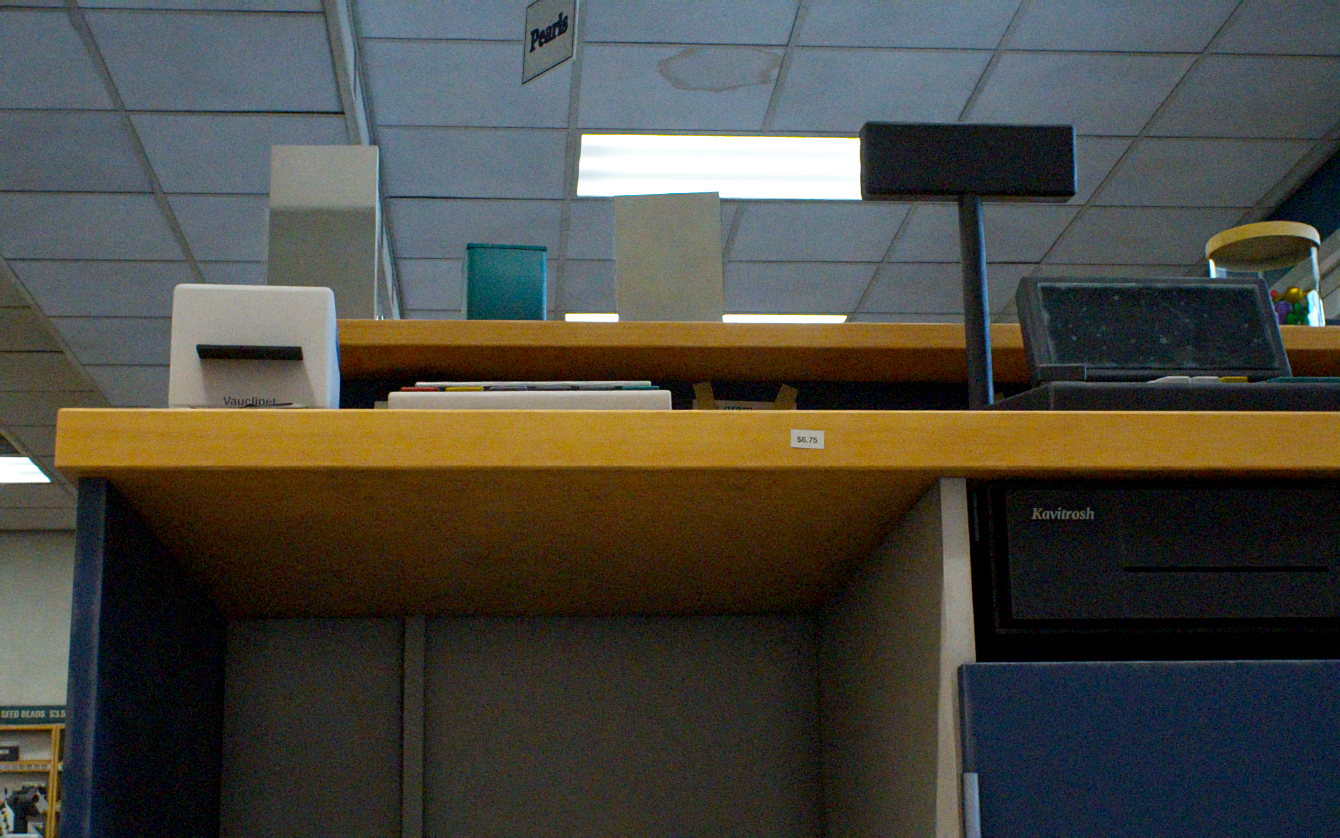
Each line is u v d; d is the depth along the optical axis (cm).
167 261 668.4
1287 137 638.5
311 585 165.3
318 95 543.1
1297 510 132.3
